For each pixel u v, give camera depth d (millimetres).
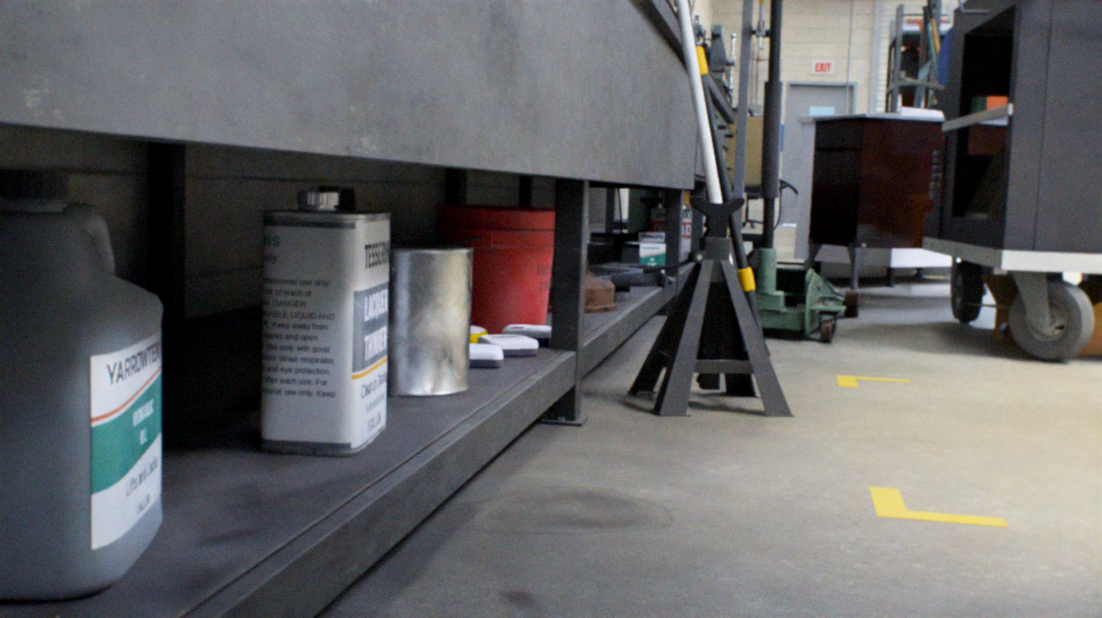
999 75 3913
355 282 1194
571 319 2070
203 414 1396
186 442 1246
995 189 3899
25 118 478
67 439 756
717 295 2311
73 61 507
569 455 1846
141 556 868
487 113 1209
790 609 1190
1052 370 3005
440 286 1555
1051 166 3111
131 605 769
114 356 779
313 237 1186
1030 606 1225
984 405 2443
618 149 2164
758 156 6691
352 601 1168
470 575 1259
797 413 2277
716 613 1171
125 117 550
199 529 940
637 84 2382
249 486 1077
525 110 1383
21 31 472
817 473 1784
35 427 752
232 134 656
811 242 5091
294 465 1162
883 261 5691
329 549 950
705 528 1469
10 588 760
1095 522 1562
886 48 17232
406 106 952
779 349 3228
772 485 1700
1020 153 3117
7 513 756
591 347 2243
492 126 1233
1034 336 3174
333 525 971
